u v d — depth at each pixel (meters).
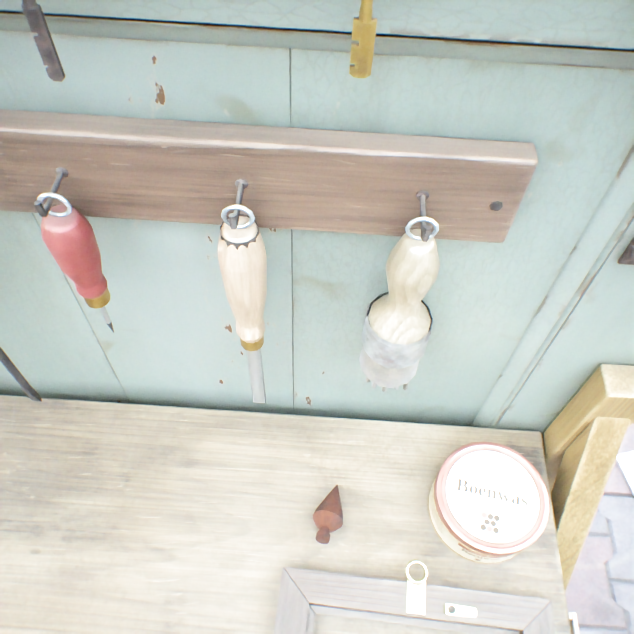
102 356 0.595
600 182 0.375
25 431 0.621
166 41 0.313
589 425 0.550
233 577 0.552
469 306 0.490
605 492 1.512
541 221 0.406
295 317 0.518
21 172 0.371
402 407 0.649
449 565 0.563
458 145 0.347
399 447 0.624
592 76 0.316
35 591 0.541
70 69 0.330
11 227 0.442
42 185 0.379
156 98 0.343
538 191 0.384
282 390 0.633
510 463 0.572
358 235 0.428
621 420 0.540
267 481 0.601
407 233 0.362
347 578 0.532
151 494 0.590
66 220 0.367
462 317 0.504
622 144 0.350
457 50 0.301
